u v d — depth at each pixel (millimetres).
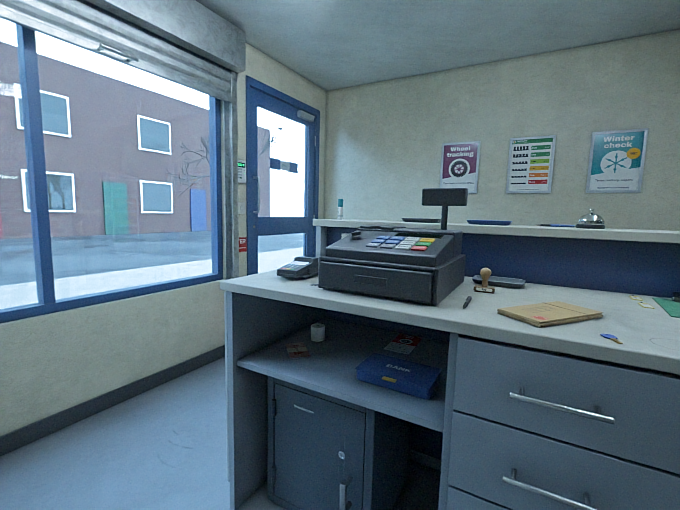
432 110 3145
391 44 2618
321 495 1175
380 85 3364
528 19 2242
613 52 2490
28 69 1581
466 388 783
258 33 2505
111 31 1771
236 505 1256
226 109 2528
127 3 1735
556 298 1018
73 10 1627
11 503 1327
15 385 1608
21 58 1580
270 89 2902
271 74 2917
